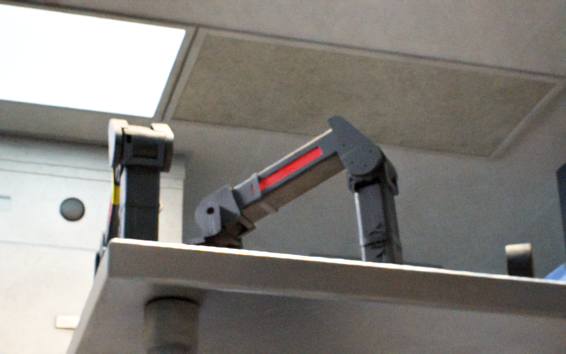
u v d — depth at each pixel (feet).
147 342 3.754
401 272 3.912
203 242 6.281
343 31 12.267
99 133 14.107
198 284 3.710
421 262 17.756
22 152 14.022
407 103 13.521
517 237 16.989
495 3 11.864
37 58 12.567
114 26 12.059
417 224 16.543
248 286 3.748
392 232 5.891
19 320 13.052
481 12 11.999
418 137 14.238
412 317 3.980
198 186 15.394
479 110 13.685
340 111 13.660
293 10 11.921
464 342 4.214
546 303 4.010
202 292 3.750
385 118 13.819
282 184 6.210
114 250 3.677
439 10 11.957
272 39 12.294
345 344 4.215
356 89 13.231
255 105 13.511
